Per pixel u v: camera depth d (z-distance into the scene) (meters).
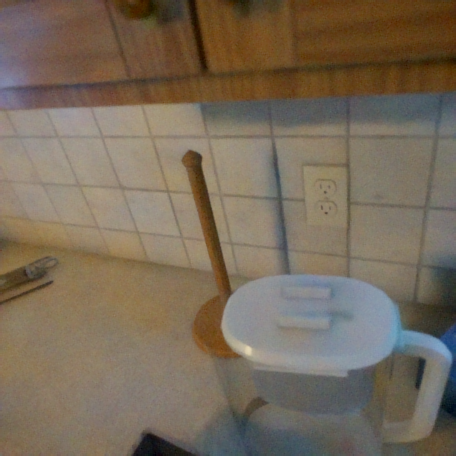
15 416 0.653
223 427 0.577
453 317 0.659
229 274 0.841
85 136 0.765
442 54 0.198
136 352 0.716
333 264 0.717
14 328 0.823
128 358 0.708
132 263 0.931
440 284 0.655
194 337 0.709
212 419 0.589
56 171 0.859
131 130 0.713
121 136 0.730
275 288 0.415
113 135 0.736
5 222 1.064
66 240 1.003
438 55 0.199
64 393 0.672
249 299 0.409
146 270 0.901
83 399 0.656
